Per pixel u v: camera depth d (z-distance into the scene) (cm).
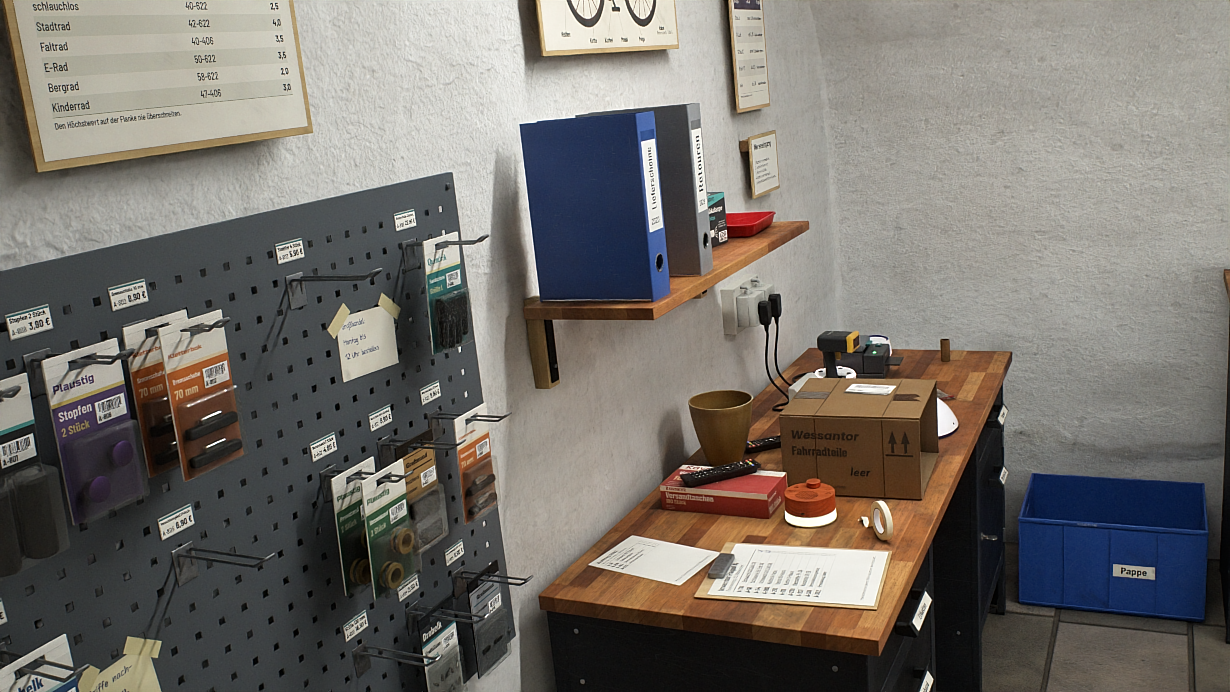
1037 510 371.9
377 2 162.3
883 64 358.0
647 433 250.1
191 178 131.8
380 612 159.7
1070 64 333.6
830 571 196.0
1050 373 366.0
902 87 359.3
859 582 190.8
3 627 106.2
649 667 195.5
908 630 194.1
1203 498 335.5
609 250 188.9
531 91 202.9
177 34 124.4
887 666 190.6
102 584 116.7
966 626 291.5
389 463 160.9
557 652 203.7
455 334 164.3
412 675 166.7
